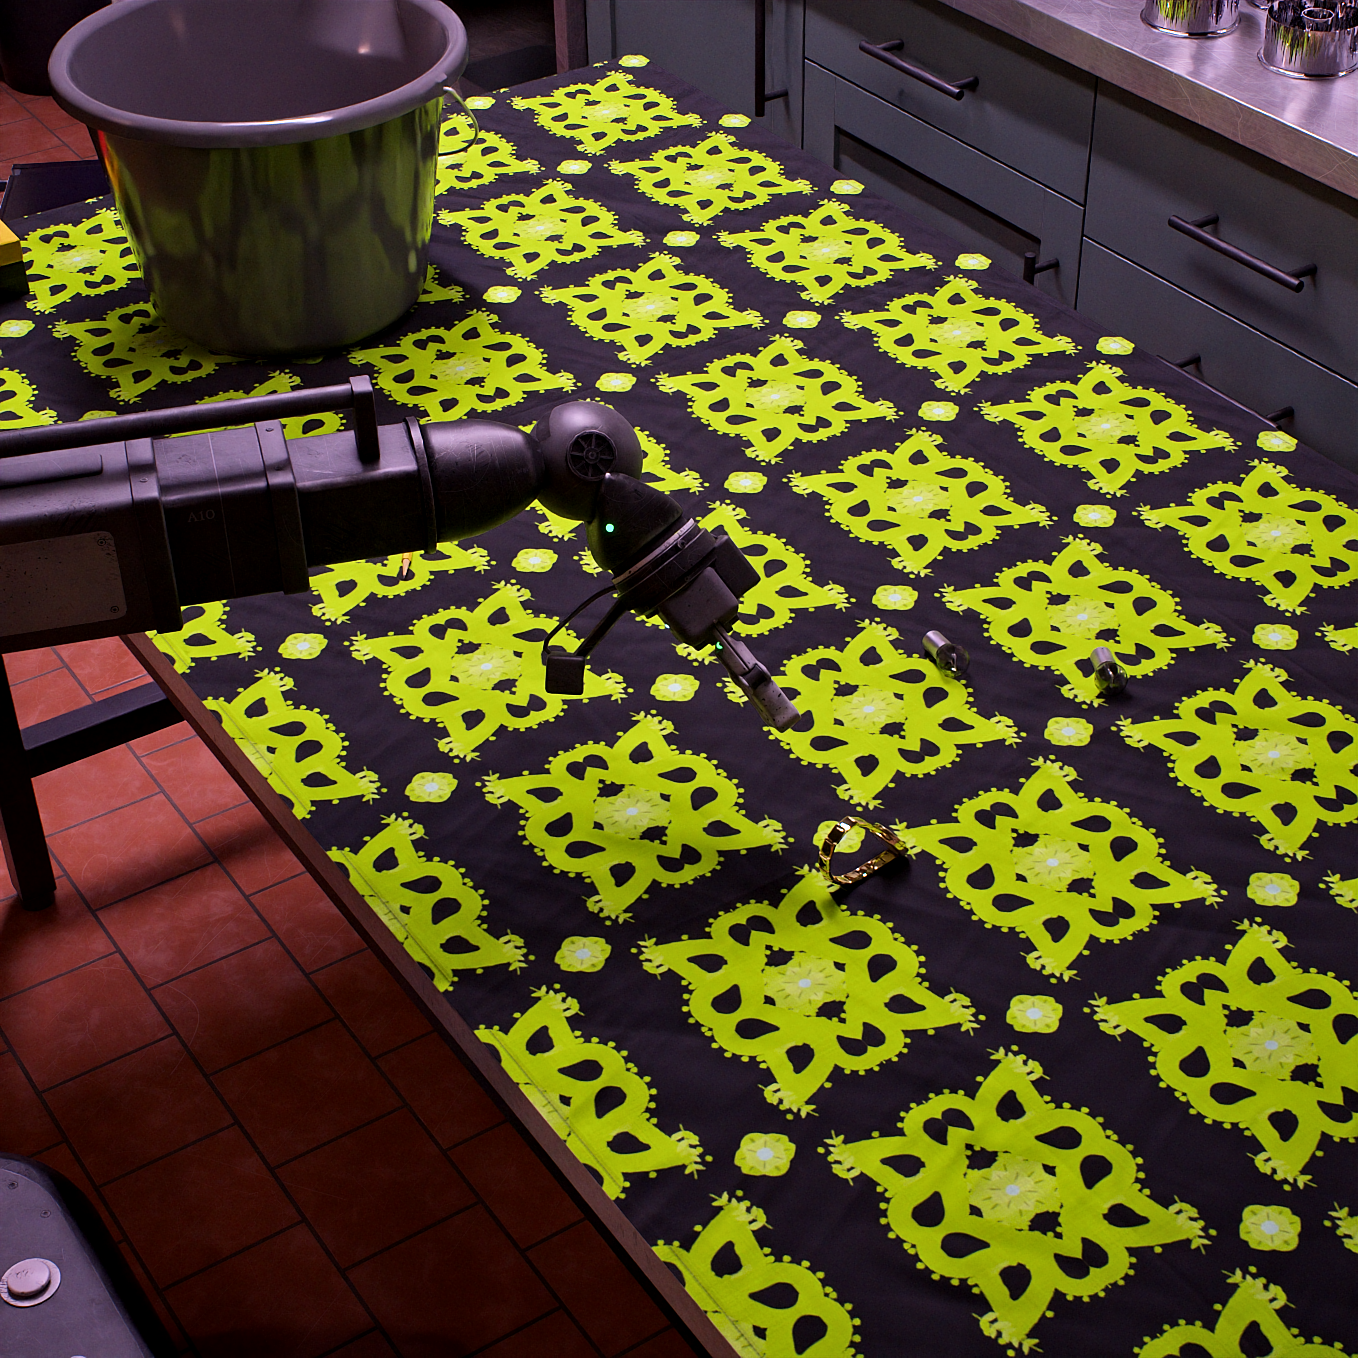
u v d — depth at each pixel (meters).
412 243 2.015
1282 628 1.690
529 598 1.735
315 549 1.400
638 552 1.428
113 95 2.041
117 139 1.895
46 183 3.512
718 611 1.433
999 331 2.049
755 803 1.543
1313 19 2.192
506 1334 2.162
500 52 3.888
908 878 1.482
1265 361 2.275
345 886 1.500
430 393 1.979
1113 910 1.455
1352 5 2.218
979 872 1.485
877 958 1.424
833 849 1.441
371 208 1.943
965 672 1.654
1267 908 1.454
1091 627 1.695
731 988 1.406
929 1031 1.374
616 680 1.653
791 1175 1.289
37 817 2.568
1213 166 2.242
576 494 1.418
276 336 1.992
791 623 1.705
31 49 4.409
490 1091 1.425
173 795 2.793
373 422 1.382
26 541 1.330
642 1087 1.343
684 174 2.315
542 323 2.075
